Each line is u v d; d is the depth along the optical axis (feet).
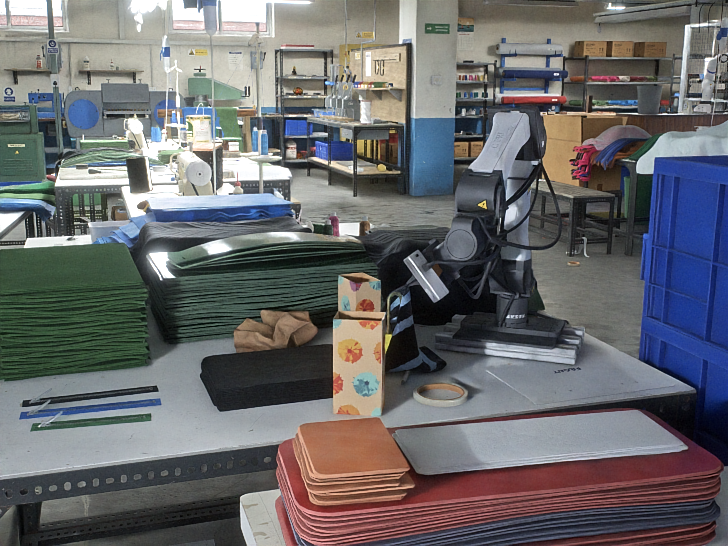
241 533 8.167
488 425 3.494
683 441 3.442
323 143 36.690
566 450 3.263
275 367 4.921
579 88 46.192
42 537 7.110
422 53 31.057
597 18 25.810
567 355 5.376
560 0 36.128
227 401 4.594
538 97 44.121
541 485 3.061
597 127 22.910
